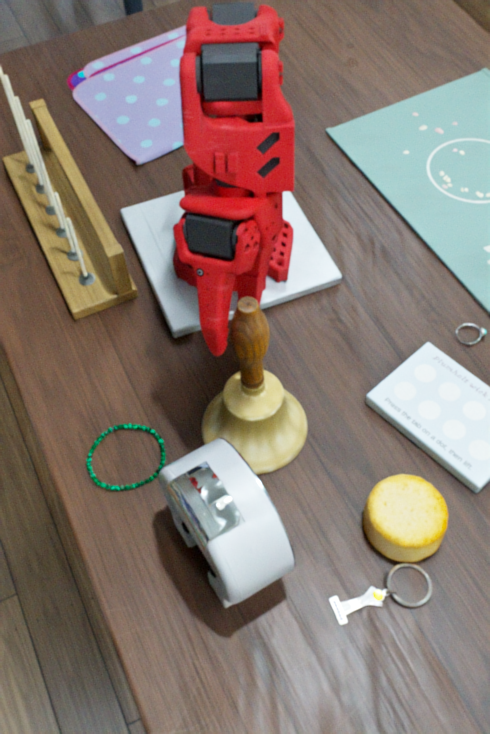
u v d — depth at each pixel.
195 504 0.457
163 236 0.701
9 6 2.560
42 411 0.616
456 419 0.583
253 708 0.488
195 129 0.428
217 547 0.452
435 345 0.637
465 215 0.712
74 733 1.330
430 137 0.772
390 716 0.483
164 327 0.658
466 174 0.741
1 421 1.680
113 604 0.528
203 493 0.461
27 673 1.387
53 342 0.653
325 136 0.784
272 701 0.490
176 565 0.542
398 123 0.786
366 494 0.566
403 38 0.868
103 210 0.737
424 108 0.797
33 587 1.474
